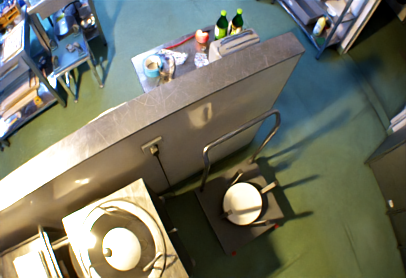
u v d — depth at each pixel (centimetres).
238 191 166.6
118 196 104.4
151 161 112.3
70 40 177.8
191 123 99.0
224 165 199.9
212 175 196.9
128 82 221.0
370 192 195.8
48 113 207.8
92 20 216.1
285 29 252.9
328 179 199.1
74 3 233.0
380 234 181.5
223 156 186.9
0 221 72.5
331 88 230.6
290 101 222.1
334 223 186.1
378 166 187.1
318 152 207.0
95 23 212.8
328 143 210.3
